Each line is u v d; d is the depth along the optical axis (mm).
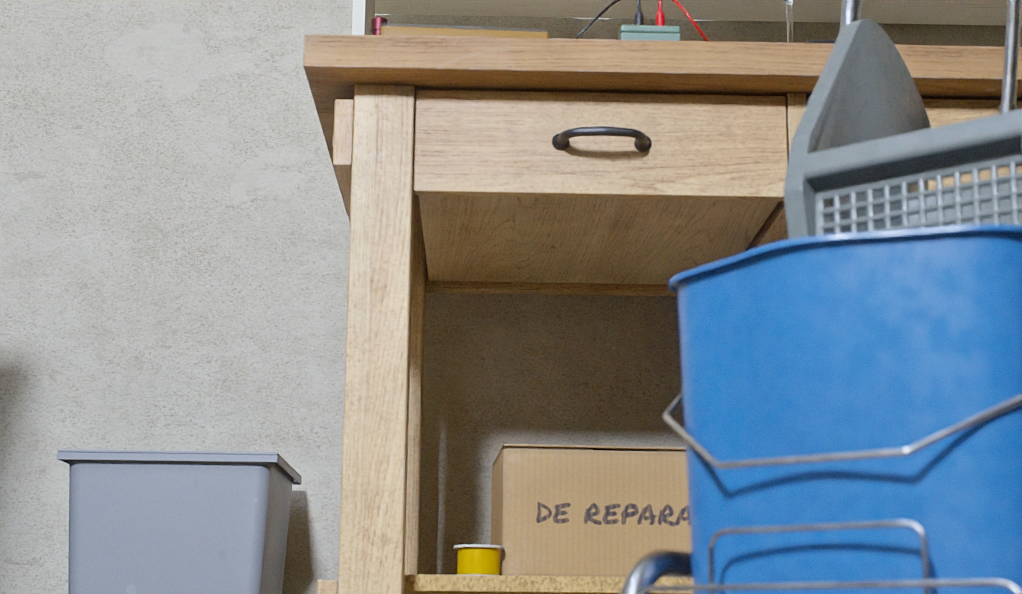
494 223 1912
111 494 1941
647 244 2004
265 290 2317
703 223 1902
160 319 2304
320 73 1750
